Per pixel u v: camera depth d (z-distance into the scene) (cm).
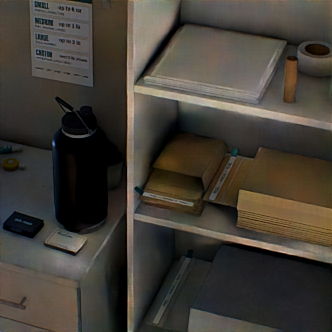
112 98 303.9
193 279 304.5
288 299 284.5
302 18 270.3
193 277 305.3
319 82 256.1
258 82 250.8
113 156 296.3
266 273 294.6
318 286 289.7
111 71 300.0
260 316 278.1
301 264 298.5
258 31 276.3
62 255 272.0
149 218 268.1
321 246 258.0
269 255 302.0
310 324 275.4
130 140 259.6
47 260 269.9
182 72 254.4
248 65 258.7
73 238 275.9
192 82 249.9
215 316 278.7
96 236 279.8
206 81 250.5
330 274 294.5
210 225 265.0
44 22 300.2
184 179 272.6
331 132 281.8
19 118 318.8
